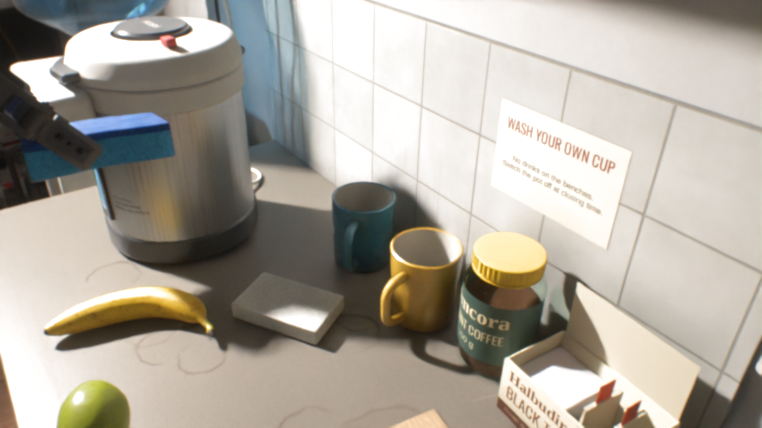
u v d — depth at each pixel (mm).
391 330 680
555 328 644
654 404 512
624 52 497
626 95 494
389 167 818
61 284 742
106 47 665
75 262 781
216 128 718
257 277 760
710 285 482
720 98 445
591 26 515
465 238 726
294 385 609
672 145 474
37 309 702
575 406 529
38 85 671
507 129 615
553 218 599
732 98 438
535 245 588
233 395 597
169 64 651
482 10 612
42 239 825
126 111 662
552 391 541
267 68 1073
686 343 516
